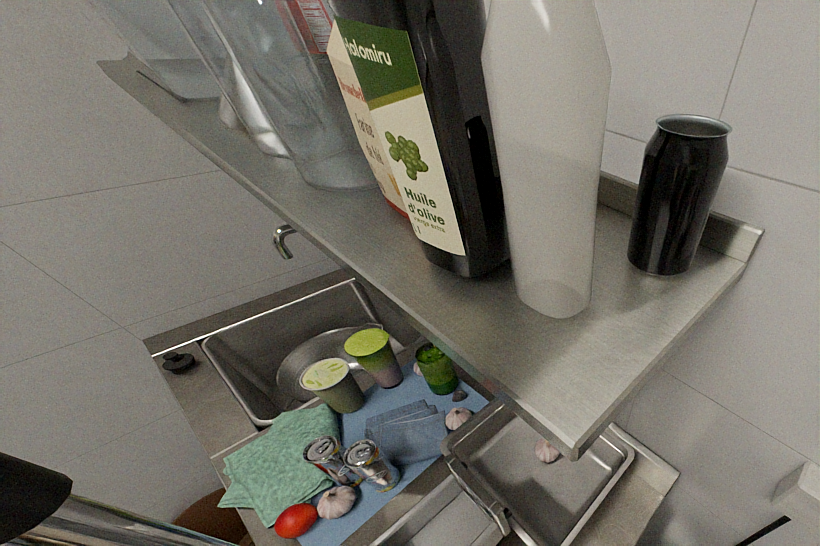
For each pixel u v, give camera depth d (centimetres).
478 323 26.7
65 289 83.9
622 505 70.9
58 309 84.7
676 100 31.9
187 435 116.1
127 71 64.5
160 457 113.9
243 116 49.7
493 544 54.1
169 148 84.3
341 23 19.7
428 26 24.3
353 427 79.8
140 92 57.6
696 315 28.9
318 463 61.3
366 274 30.2
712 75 29.2
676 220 27.2
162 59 71.9
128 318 93.1
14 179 73.0
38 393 89.1
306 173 42.8
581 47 35.0
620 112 35.8
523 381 23.0
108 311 90.1
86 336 89.7
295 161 44.9
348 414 82.1
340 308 118.0
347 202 38.6
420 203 26.0
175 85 61.5
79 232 81.3
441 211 25.4
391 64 19.6
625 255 34.7
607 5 31.6
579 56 35.6
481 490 49.6
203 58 75.3
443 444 67.5
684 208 26.5
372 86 21.2
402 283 29.5
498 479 73.1
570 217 39.7
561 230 37.5
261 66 75.2
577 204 42.1
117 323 92.2
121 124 78.3
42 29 67.9
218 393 84.6
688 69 30.1
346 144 50.1
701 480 64.2
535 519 68.1
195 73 67.4
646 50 31.4
